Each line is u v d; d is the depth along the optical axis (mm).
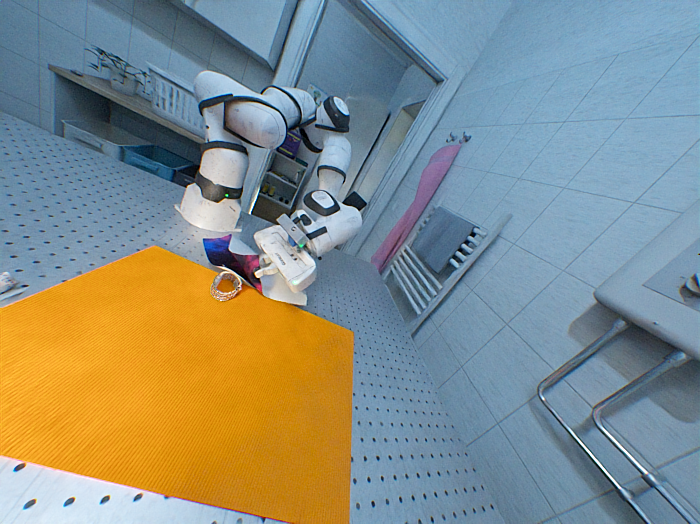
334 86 3234
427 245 1135
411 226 1471
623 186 630
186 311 387
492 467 656
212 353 351
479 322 861
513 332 743
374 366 516
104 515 192
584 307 610
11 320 261
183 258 485
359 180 3290
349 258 994
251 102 505
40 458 196
